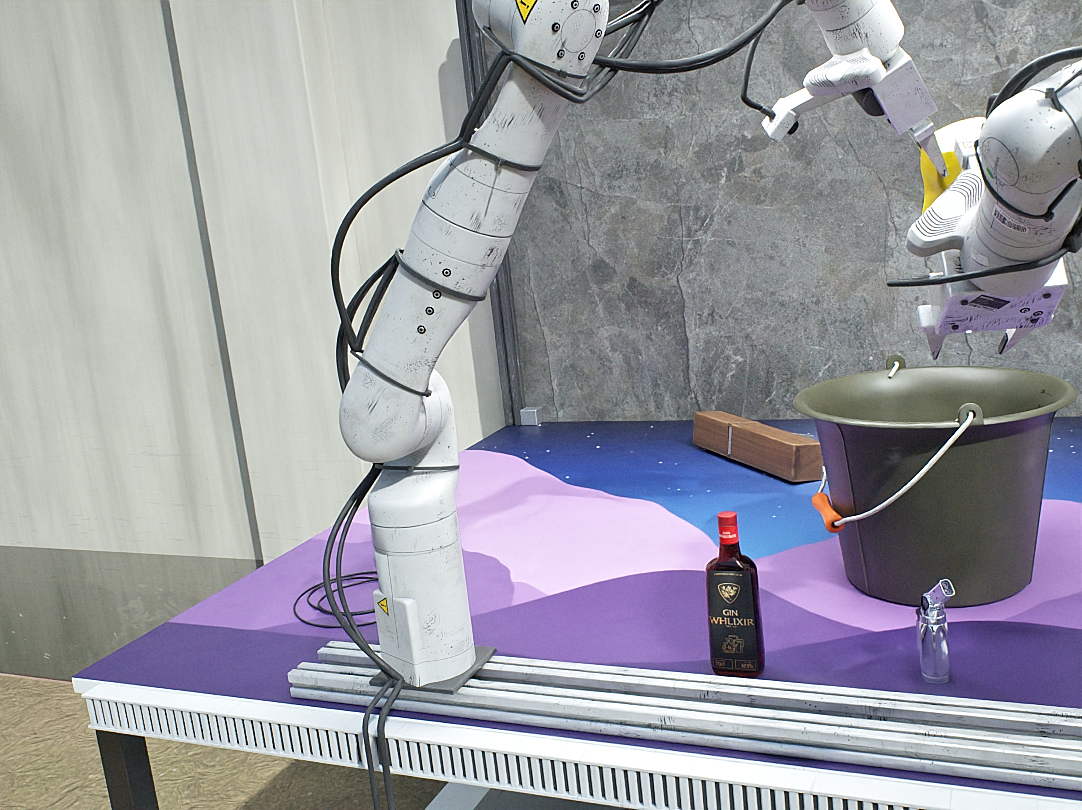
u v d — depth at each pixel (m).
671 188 2.212
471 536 1.696
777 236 2.148
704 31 2.115
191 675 1.293
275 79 2.483
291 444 2.704
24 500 3.319
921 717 0.976
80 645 3.365
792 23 2.047
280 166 2.531
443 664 1.122
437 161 2.491
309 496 2.718
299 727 1.151
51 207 3.002
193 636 1.414
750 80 2.101
